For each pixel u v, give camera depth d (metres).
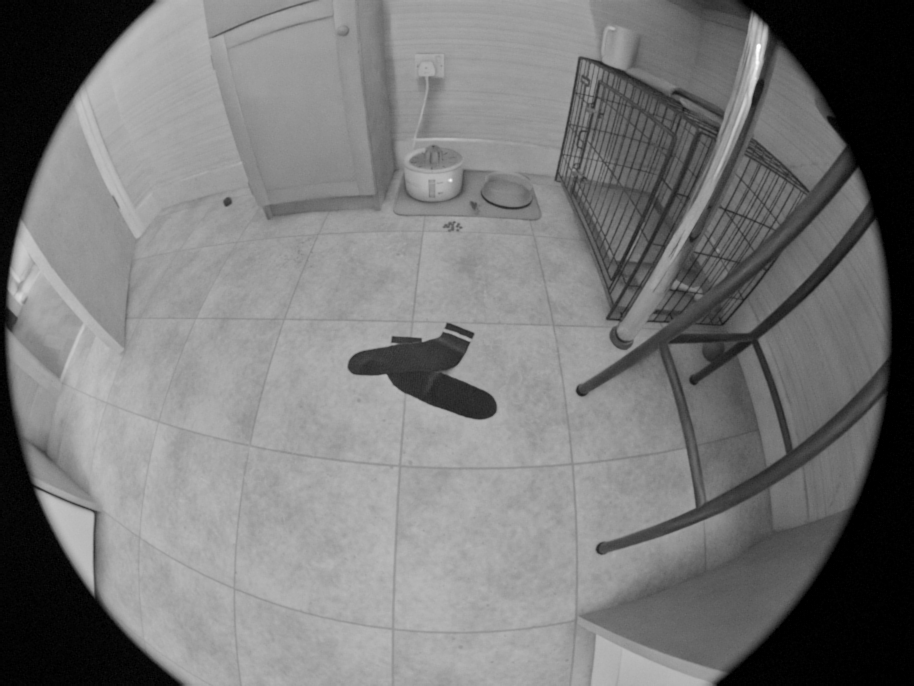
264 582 0.385
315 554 0.432
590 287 0.771
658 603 0.309
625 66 0.563
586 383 0.579
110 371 0.594
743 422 0.547
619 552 0.429
